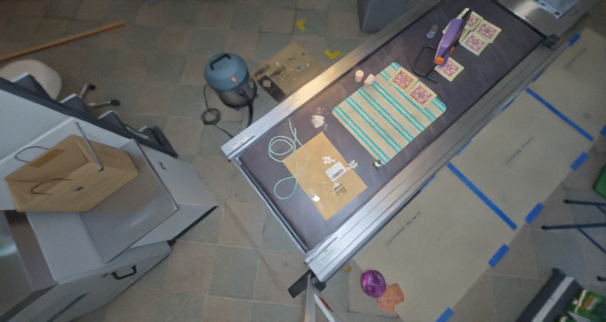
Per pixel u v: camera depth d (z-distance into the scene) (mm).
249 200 1680
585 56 2025
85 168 891
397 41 1051
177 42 2126
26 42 2147
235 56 1567
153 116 1897
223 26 2178
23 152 878
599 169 1721
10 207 859
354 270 1532
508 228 1598
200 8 2250
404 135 907
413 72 999
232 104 1791
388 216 802
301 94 953
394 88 972
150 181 1128
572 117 1849
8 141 928
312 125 928
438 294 1481
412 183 836
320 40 2115
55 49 2118
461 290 1487
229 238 1602
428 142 901
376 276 1394
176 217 1287
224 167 1758
